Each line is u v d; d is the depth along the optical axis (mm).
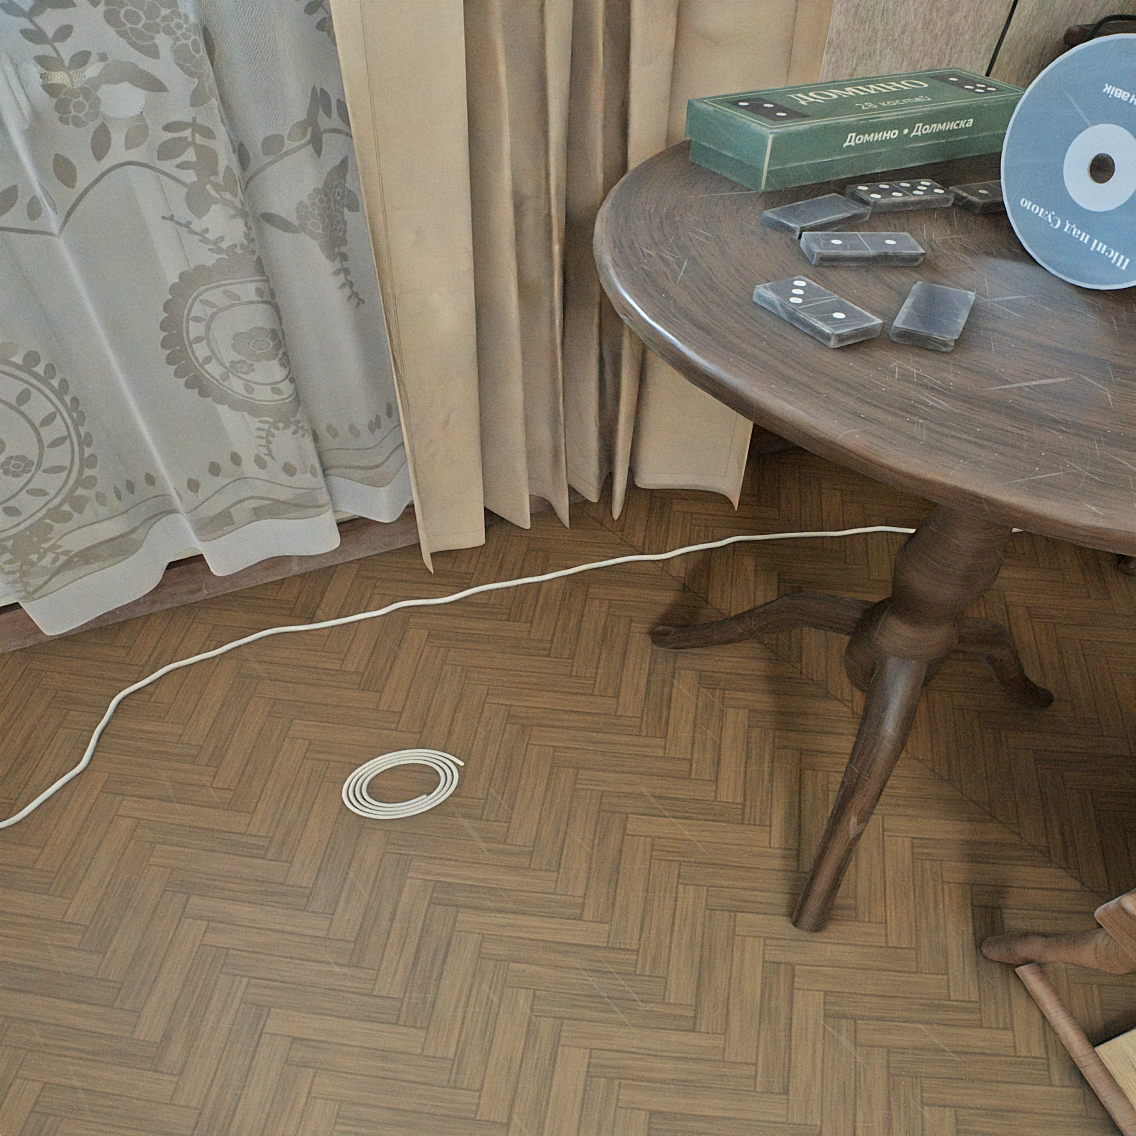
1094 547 294
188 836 833
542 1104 673
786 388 333
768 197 454
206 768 886
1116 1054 679
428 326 697
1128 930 473
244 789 871
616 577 1072
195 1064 688
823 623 758
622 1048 704
